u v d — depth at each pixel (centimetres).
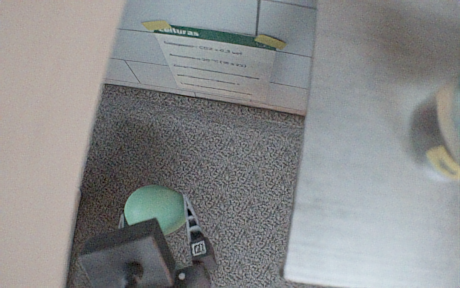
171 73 55.4
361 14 23.5
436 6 23.7
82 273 66.4
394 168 21.6
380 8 23.6
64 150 11.8
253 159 70.4
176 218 40.7
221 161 70.3
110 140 71.1
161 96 64.3
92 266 26.2
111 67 56.8
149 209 39.2
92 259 26.1
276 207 68.8
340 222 21.1
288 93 55.1
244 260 67.0
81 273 66.4
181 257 67.1
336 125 22.1
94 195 69.2
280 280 66.4
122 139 71.1
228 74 51.3
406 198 21.3
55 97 10.6
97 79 13.5
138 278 24.9
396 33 23.3
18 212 9.3
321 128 22.1
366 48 23.0
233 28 38.9
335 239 20.9
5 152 8.4
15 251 9.2
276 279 66.4
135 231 27.3
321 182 21.5
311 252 20.8
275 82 51.8
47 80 9.9
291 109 62.1
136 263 26.5
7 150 8.5
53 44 9.9
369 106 22.3
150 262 26.6
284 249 67.4
